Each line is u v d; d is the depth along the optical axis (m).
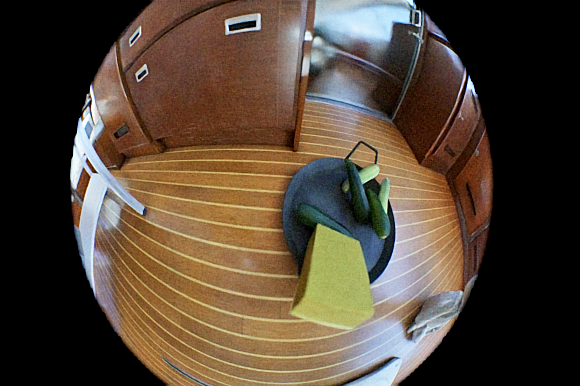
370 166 0.389
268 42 0.197
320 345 0.187
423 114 0.440
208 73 0.244
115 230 0.249
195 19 0.108
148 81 0.191
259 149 0.503
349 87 0.693
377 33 0.322
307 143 0.532
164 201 0.369
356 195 0.350
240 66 0.242
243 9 0.122
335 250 0.235
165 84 0.229
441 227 0.322
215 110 0.339
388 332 0.161
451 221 0.326
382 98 0.681
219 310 0.229
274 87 0.292
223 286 0.265
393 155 0.549
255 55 0.223
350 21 0.328
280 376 0.128
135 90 0.186
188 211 0.360
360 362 0.123
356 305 0.128
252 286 0.273
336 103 0.770
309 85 0.733
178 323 0.174
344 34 0.414
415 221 0.357
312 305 0.137
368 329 0.190
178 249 0.295
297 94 0.311
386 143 0.598
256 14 0.137
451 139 0.278
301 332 0.212
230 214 0.367
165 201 0.369
